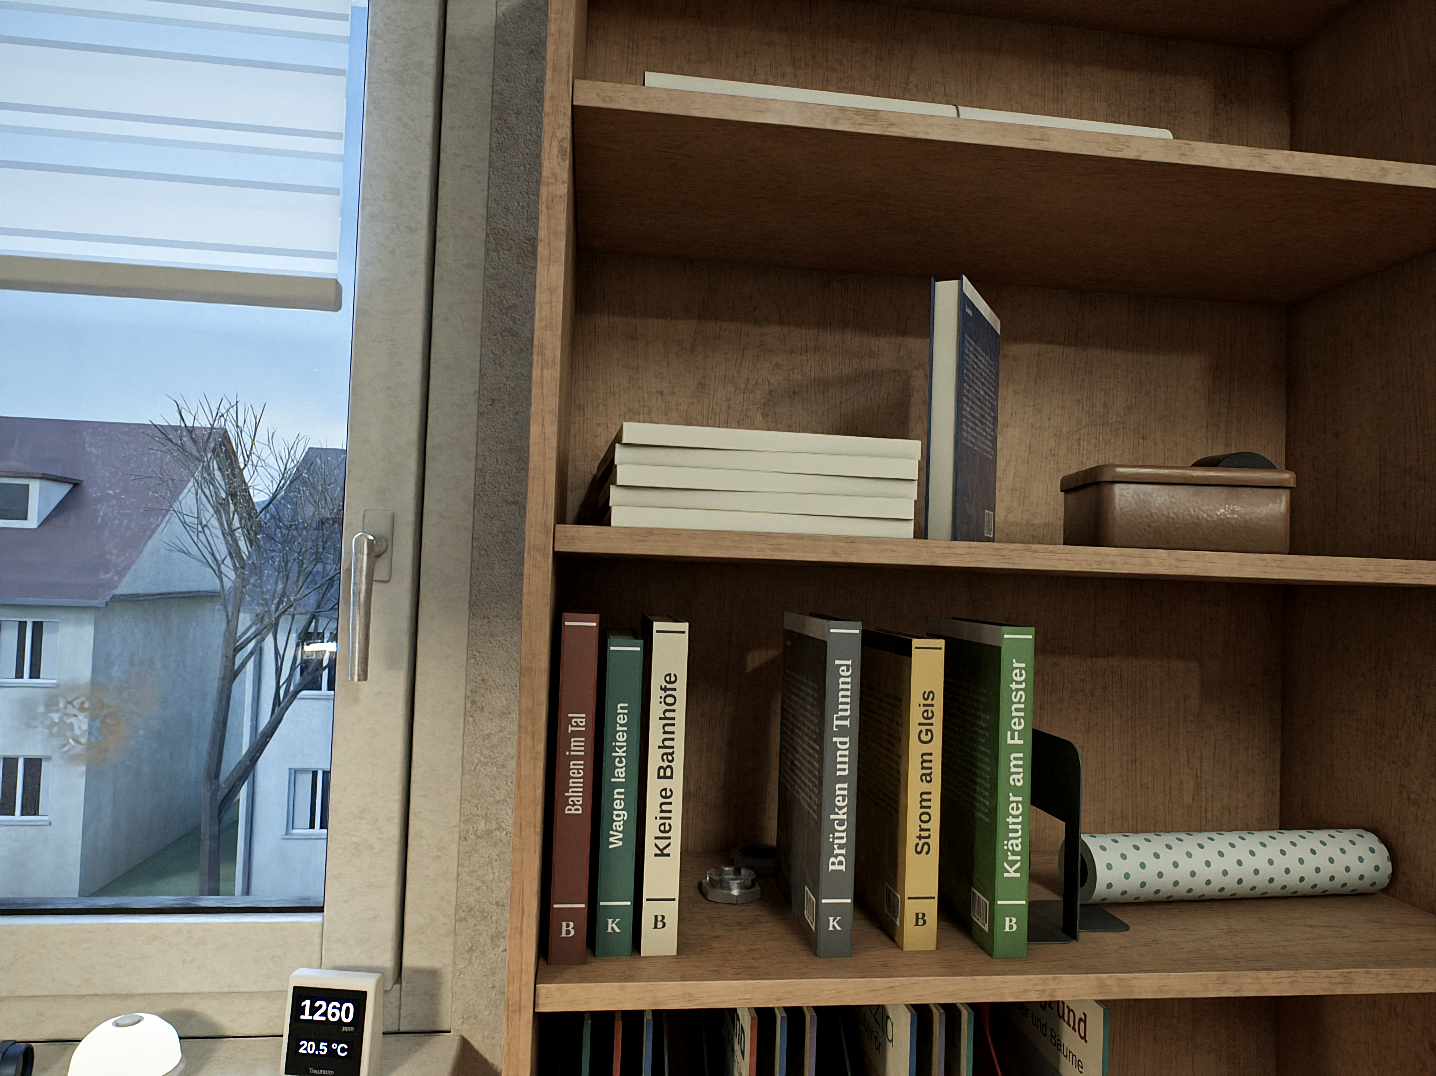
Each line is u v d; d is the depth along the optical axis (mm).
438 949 952
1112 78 1043
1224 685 1038
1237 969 707
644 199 822
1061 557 695
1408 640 887
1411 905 870
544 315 649
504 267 976
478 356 974
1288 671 1037
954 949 726
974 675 770
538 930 671
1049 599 1015
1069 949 734
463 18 982
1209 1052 1023
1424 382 881
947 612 1001
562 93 655
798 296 990
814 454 676
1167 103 1050
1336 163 733
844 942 704
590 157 742
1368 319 949
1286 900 871
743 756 969
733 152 725
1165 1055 1017
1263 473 777
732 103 674
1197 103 1055
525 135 983
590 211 854
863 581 990
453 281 973
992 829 723
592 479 957
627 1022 923
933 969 687
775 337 986
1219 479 777
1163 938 765
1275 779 1043
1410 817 877
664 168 758
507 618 966
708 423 974
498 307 974
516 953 634
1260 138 1063
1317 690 995
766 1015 767
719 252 950
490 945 955
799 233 890
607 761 693
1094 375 1030
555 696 840
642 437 656
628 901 692
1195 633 1036
